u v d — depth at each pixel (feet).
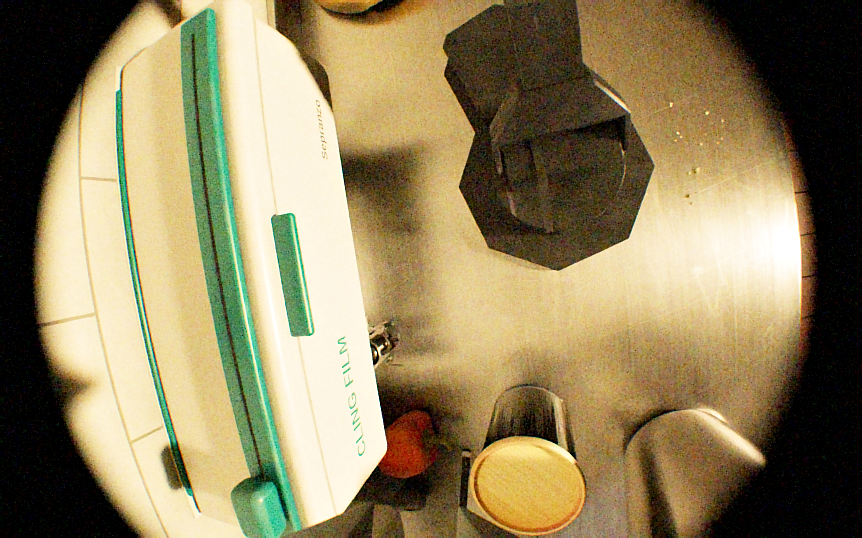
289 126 0.812
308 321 0.699
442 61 1.364
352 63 1.485
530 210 1.069
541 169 0.865
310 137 0.892
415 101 1.417
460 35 1.160
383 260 1.539
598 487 1.346
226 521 0.797
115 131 0.766
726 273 1.128
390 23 1.412
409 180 1.462
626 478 1.135
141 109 0.735
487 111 1.163
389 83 1.443
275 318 0.682
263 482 0.655
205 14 0.615
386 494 1.675
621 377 1.281
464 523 0.280
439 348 1.501
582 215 1.023
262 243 0.672
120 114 0.763
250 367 0.660
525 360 1.390
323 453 0.782
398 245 1.509
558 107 0.741
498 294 1.396
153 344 0.800
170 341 0.773
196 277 0.719
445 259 1.449
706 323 1.166
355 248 1.576
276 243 0.699
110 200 0.757
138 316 0.796
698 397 1.195
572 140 0.838
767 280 1.080
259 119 0.692
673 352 1.212
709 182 1.117
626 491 1.089
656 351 1.232
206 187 0.648
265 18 1.368
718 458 0.813
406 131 1.443
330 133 0.990
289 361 0.700
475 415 1.482
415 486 1.576
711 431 0.974
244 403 0.676
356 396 0.954
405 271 1.512
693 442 0.947
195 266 0.716
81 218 0.684
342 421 0.874
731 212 1.102
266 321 0.672
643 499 0.903
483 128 1.315
